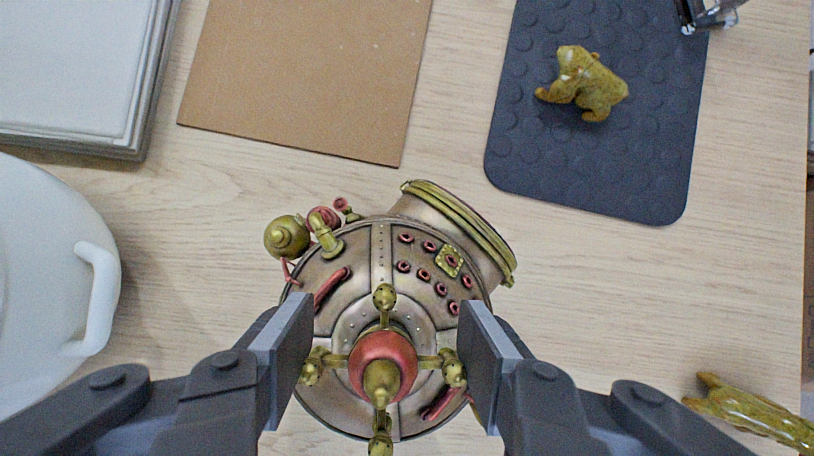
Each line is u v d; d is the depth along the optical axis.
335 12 0.320
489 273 0.181
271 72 0.311
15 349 0.181
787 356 0.302
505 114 0.313
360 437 0.152
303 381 0.096
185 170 0.302
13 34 0.284
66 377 0.222
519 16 0.324
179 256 0.294
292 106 0.308
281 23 0.317
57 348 0.201
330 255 0.146
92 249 0.203
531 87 0.317
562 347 0.297
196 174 0.302
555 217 0.309
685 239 0.311
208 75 0.309
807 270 0.614
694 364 0.299
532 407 0.057
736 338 0.303
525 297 0.300
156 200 0.299
